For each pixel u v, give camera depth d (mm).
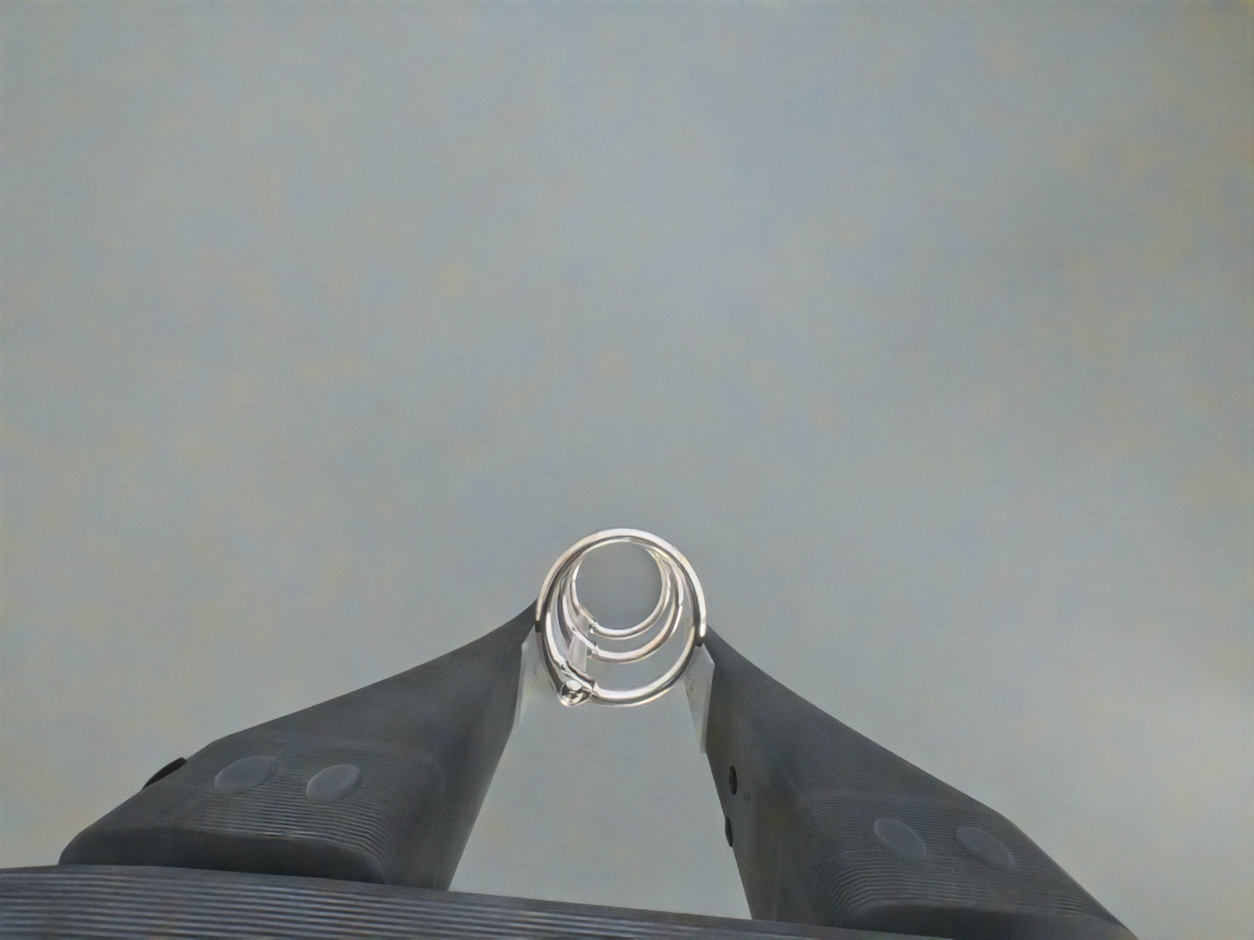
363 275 166
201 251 167
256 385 162
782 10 175
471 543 157
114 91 173
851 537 156
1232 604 153
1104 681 151
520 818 148
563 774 149
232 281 166
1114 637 152
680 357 162
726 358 162
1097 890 145
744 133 170
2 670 153
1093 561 155
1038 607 153
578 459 159
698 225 167
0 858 148
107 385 163
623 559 156
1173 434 159
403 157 170
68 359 163
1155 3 174
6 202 169
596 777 149
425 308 165
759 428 160
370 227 168
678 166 169
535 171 169
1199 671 151
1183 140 169
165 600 155
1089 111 170
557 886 146
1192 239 165
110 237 168
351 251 167
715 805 148
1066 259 165
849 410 160
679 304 164
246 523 158
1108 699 151
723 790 72
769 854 52
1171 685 151
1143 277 164
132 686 153
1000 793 148
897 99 171
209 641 154
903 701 151
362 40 175
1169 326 162
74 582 156
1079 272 164
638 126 171
